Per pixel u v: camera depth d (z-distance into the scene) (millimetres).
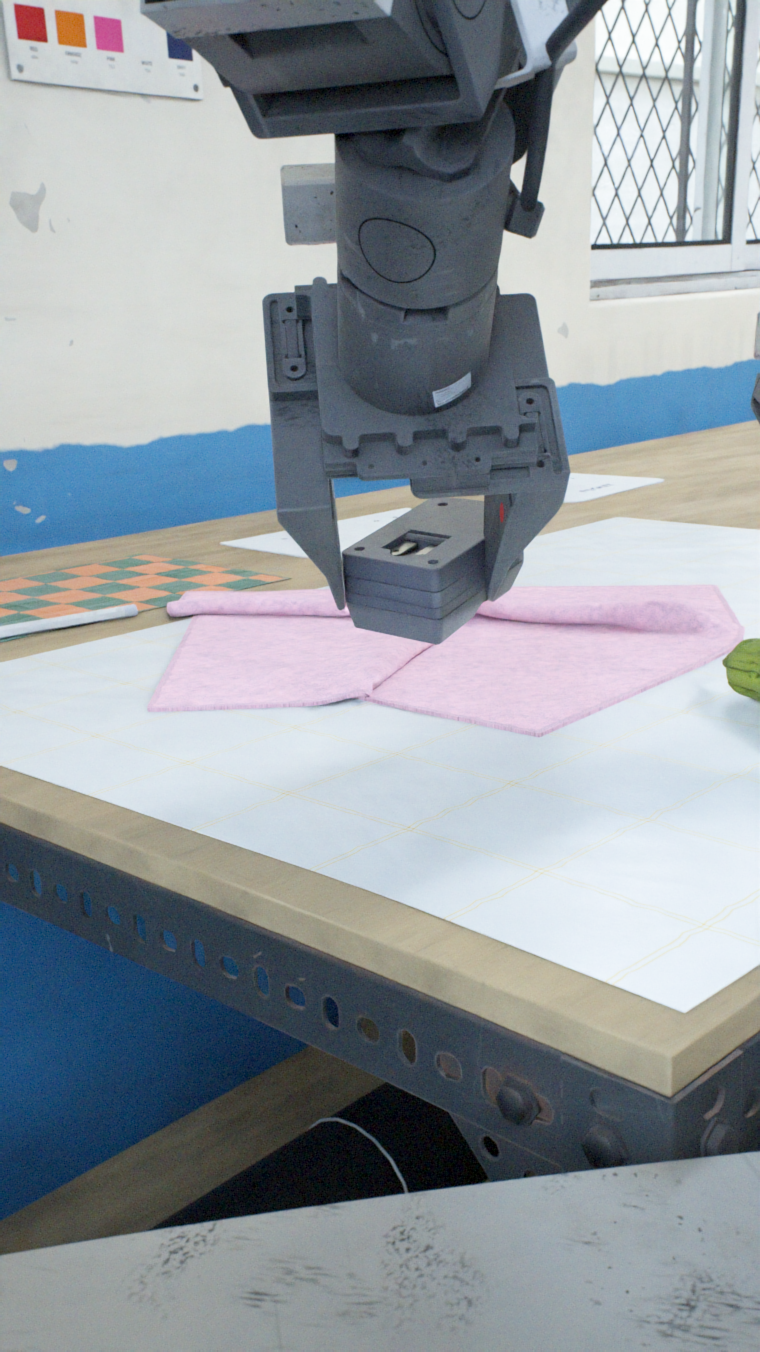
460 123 460
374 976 515
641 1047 437
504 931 510
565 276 1869
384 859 577
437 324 500
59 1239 1355
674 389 2096
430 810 628
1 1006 1412
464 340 513
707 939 501
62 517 1370
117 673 870
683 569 1118
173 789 665
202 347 1460
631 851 577
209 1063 1629
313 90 457
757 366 2251
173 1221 1210
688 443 1922
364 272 487
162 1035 1570
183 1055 1598
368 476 535
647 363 2035
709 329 2135
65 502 1370
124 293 1383
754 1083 472
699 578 1083
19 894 675
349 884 556
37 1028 1447
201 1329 355
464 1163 1344
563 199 1840
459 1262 374
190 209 1424
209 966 583
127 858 607
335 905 538
